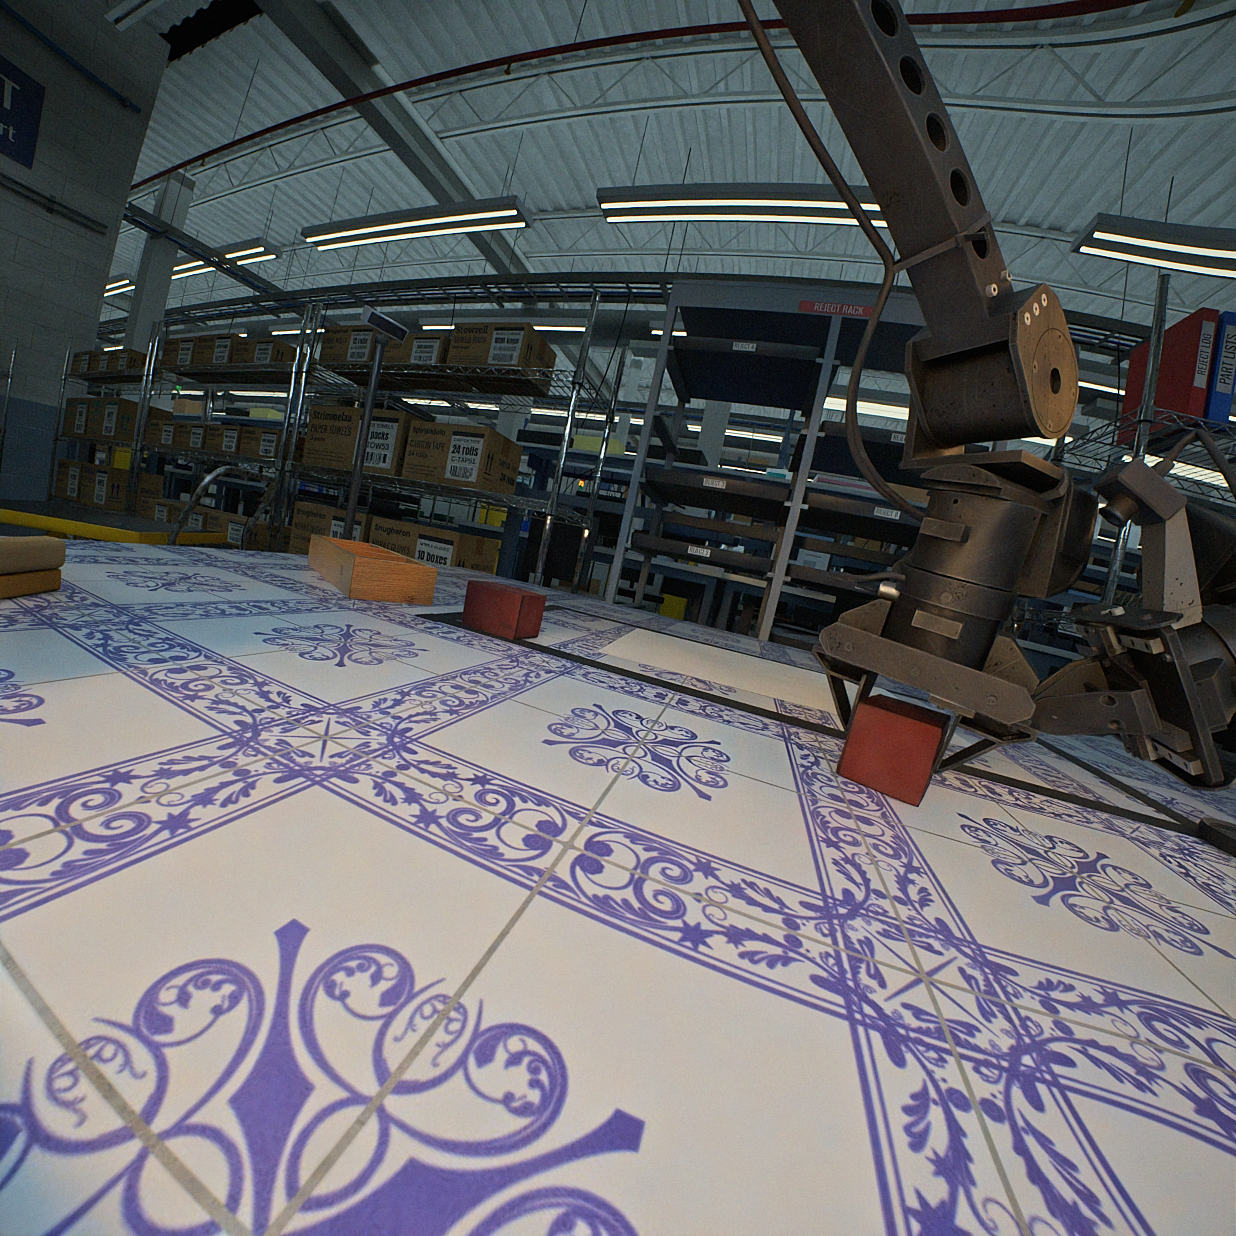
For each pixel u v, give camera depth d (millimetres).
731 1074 92
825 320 1219
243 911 106
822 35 160
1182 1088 93
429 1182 63
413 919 118
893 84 158
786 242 4469
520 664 405
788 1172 73
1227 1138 83
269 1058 75
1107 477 230
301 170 3859
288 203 5140
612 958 119
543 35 2758
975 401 225
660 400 9883
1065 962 140
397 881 130
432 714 256
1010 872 201
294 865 125
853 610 291
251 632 326
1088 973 135
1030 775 380
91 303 3157
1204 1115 87
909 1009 115
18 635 220
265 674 257
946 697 232
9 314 2698
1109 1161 76
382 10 2620
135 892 101
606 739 275
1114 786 396
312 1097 71
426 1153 67
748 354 1187
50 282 2858
